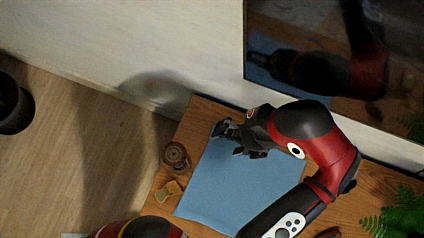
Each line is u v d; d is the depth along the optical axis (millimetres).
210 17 1156
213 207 1655
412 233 1454
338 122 1486
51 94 2315
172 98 1978
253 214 1644
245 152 1343
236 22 1128
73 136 2271
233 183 1667
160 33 1373
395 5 698
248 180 1665
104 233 1348
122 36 1517
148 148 2243
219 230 1638
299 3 796
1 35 2095
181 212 1656
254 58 1079
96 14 1425
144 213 1666
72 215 2203
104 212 2199
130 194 2208
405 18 717
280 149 1684
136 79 1921
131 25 1401
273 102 1548
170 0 1153
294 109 1115
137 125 2266
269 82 1179
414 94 936
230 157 1684
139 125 2265
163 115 2257
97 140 2262
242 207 1650
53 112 2298
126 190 2212
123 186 2216
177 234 1160
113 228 1308
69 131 2277
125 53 1666
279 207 1164
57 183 2234
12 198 2231
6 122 2114
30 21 1740
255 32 958
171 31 1329
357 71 942
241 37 1194
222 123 1300
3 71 2349
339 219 1631
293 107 1121
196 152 1697
